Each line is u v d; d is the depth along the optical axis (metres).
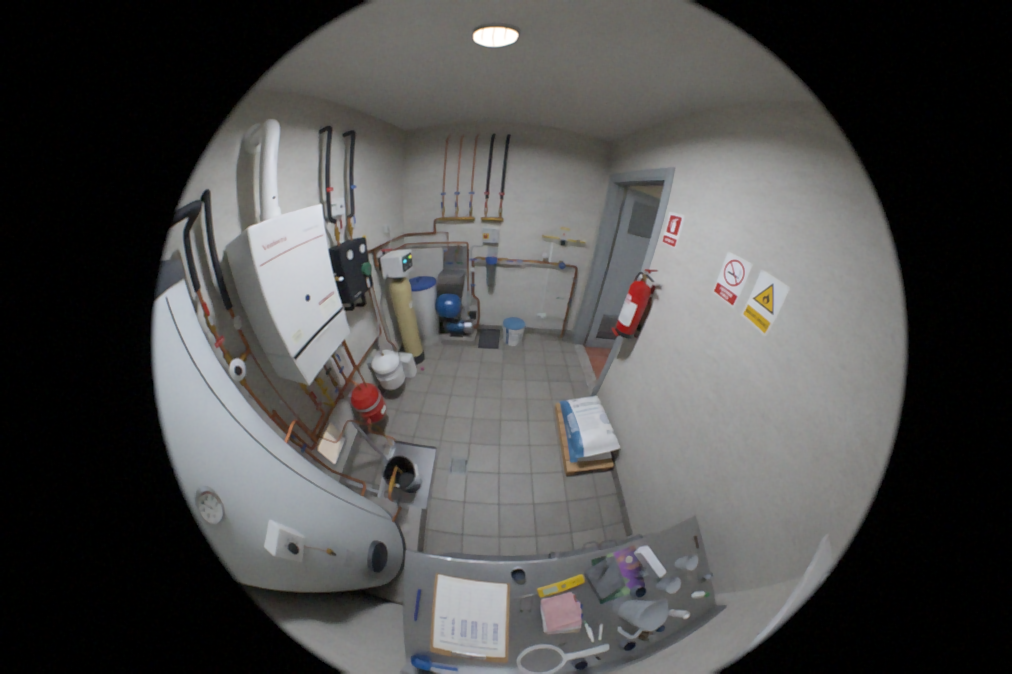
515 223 2.069
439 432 1.630
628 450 1.338
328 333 0.774
